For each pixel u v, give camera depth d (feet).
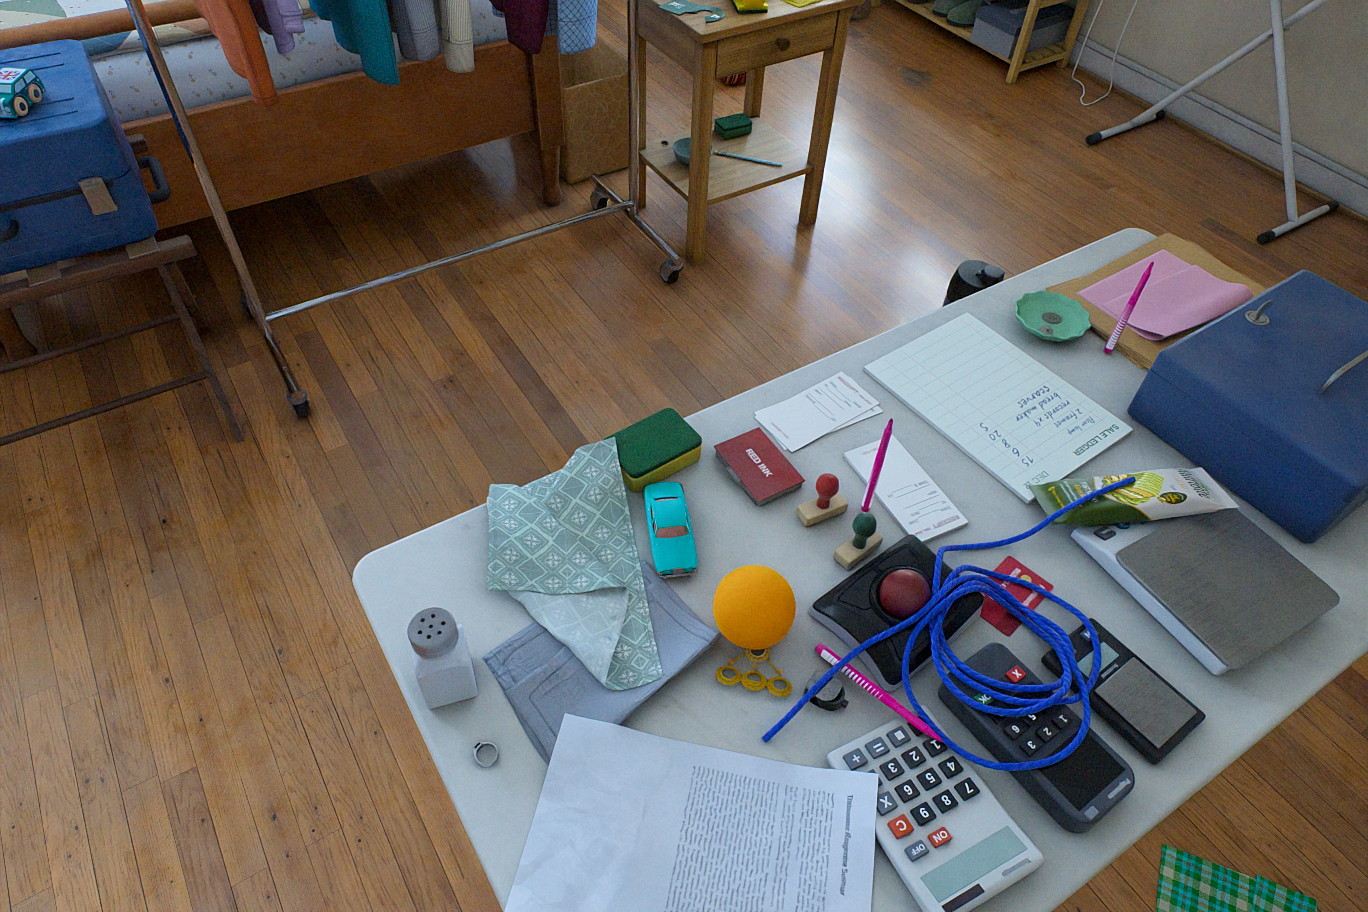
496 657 2.766
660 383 7.113
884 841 2.400
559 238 8.354
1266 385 3.227
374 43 5.273
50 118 4.884
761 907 2.320
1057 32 10.858
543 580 2.941
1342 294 3.604
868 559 3.067
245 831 4.741
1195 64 9.888
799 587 2.982
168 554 5.879
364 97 7.085
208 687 5.272
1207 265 4.234
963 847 2.389
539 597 2.889
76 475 6.289
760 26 6.745
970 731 2.647
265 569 5.829
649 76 10.554
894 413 3.540
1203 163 9.678
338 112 7.052
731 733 2.635
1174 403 3.367
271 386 6.937
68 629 5.491
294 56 6.740
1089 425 3.500
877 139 9.771
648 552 3.054
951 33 11.641
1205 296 4.049
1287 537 3.196
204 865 4.623
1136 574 2.925
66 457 6.394
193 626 5.535
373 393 6.926
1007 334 3.885
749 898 2.334
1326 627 2.951
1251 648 2.755
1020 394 3.603
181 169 6.701
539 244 8.281
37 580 5.713
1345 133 8.915
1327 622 2.964
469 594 2.919
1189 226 8.860
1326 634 2.933
